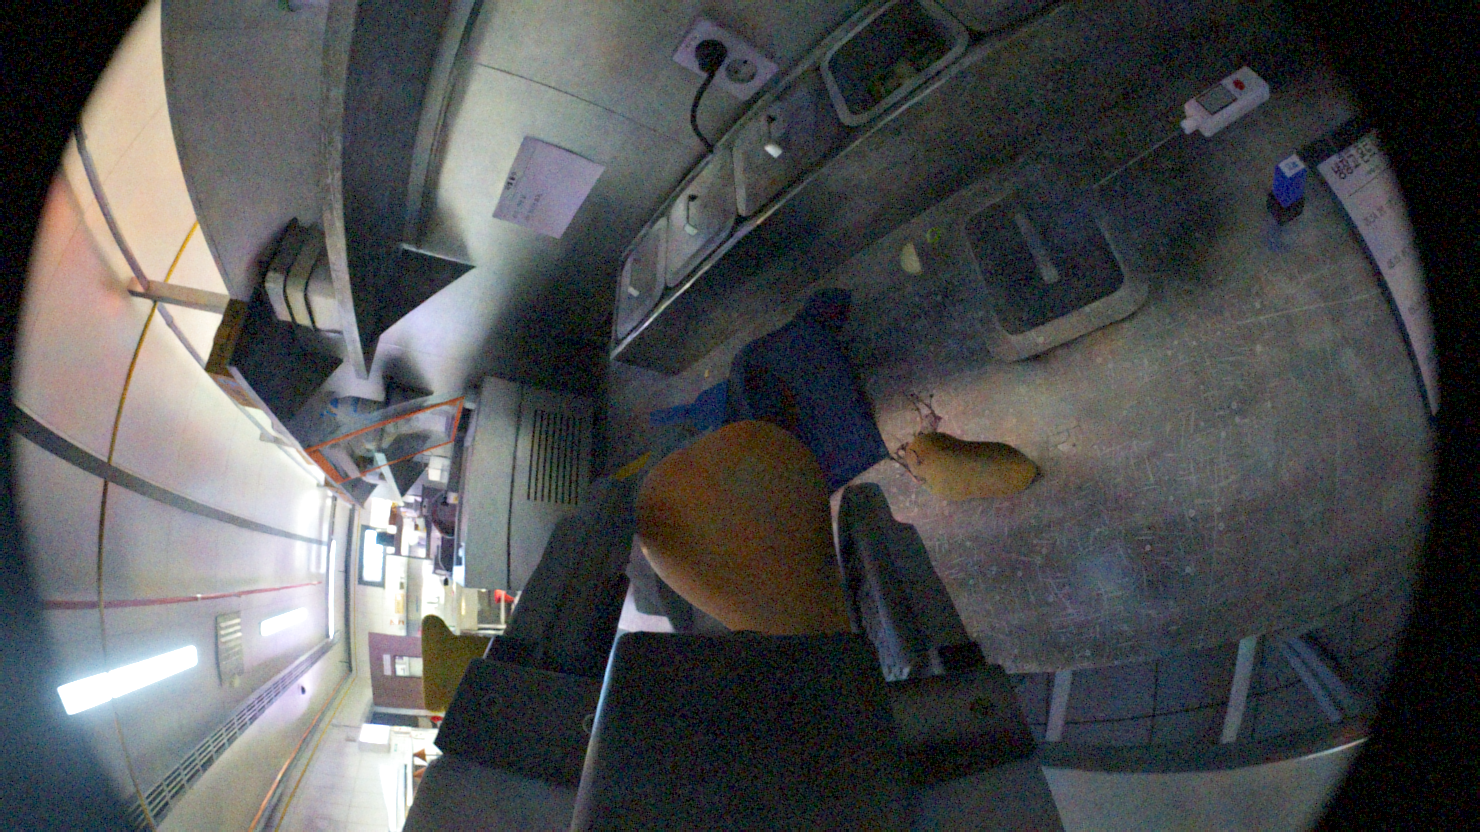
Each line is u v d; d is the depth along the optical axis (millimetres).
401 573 5115
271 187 432
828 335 482
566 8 346
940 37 333
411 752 2141
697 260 539
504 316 981
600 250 801
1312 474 98
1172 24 115
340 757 1965
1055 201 283
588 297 945
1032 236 288
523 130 516
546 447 957
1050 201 287
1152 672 582
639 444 860
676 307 587
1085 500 254
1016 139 301
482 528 817
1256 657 355
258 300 590
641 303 655
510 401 932
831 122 370
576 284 896
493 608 5831
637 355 710
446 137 491
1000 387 328
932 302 394
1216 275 170
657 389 839
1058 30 180
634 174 631
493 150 538
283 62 242
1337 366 79
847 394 460
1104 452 247
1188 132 163
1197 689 464
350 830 1161
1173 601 178
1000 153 321
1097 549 238
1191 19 96
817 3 360
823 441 480
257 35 172
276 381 791
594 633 100
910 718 55
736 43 395
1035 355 304
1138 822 119
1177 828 89
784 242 470
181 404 850
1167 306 209
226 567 1267
